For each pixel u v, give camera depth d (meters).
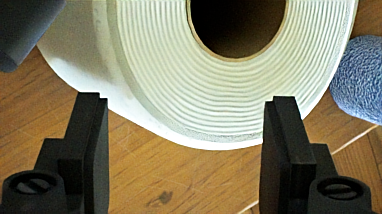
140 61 0.294
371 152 1.697
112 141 0.401
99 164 0.186
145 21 0.293
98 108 0.197
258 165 0.443
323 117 0.457
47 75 0.380
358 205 0.160
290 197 0.173
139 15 0.291
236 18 0.347
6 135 0.376
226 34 0.344
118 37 0.289
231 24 0.347
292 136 0.183
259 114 0.322
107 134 0.207
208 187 0.432
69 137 0.179
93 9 0.287
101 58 0.293
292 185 0.172
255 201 0.448
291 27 0.322
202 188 0.430
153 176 0.416
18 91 0.375
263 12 0.332
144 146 0.410
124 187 0.409
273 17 0.325
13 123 0.377
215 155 0.430
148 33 0.294
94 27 0.289
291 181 0.172
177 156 0.420
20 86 0.375
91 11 0.289
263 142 0.208
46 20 0.230
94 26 0.289
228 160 0.434
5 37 0.224
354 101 0.434
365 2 0.454
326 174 0.184
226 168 0.435
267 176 0.197
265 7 0.331
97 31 0.289
